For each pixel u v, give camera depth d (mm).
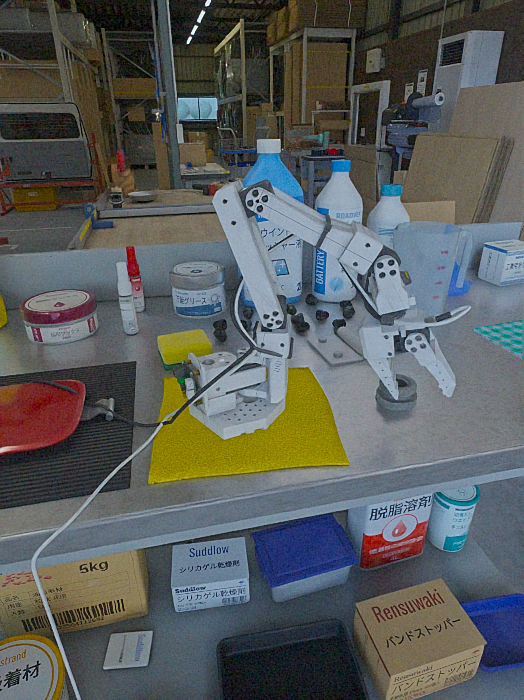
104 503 415
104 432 505
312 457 463
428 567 1110
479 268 969
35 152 6275
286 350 475
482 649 851
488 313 803
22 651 802
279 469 453
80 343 716
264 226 772
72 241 1522
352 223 453
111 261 853
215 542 1081
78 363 657
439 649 833
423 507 1061
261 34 11505
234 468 450
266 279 443
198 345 638
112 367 641
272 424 514
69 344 713
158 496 422
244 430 495
